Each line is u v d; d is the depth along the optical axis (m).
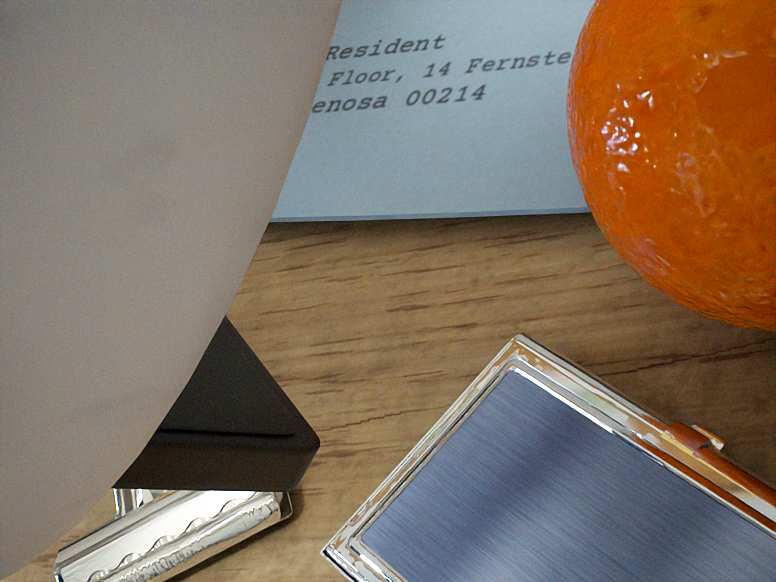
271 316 0.355
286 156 0.073
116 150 0.064
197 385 0.108
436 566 0.273
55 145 0.061
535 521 0.268
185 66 0.064
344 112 0.376
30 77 0.059
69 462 0.075
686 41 0.230
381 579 0.278
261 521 0.308
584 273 0.313
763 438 0.266
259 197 0.072
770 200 0.226
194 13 0.064
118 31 0.061
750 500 0.248
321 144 0.373
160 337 0.072
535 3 0.363
